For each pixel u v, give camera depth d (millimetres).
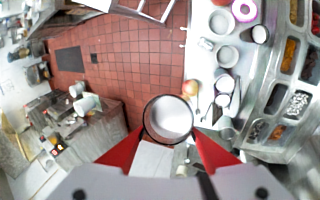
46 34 1319
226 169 59
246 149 456
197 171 851
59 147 968
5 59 1314
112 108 1728
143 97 1852
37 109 1913
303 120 280
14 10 1312
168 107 143
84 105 1396
